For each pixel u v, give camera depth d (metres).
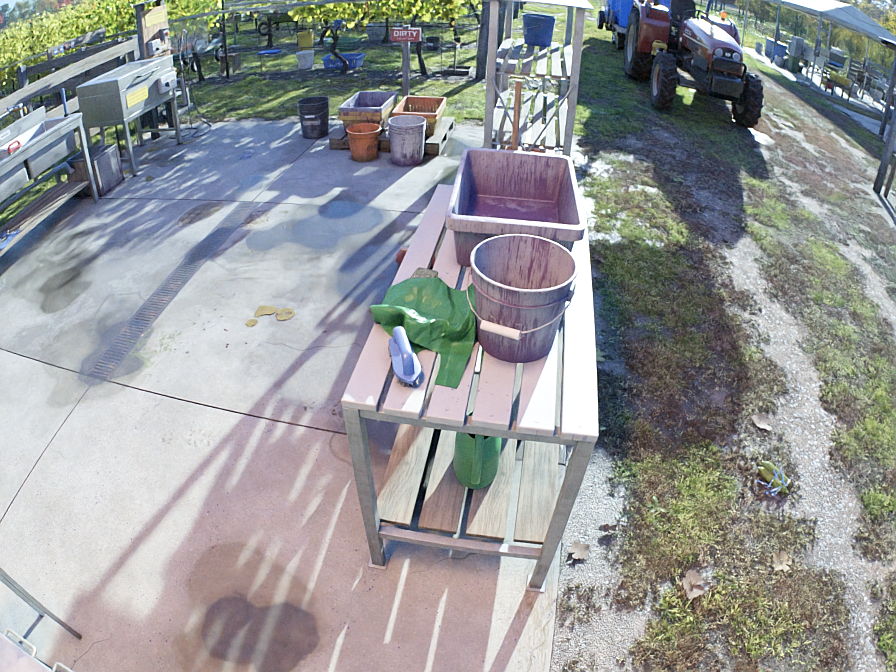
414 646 1.519
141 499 1.872
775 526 1.826
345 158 4.593
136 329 2.708
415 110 5.111
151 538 1.738
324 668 1.431
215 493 1.944
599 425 2.296
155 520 1.805
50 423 2.116
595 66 8.405
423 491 2.019
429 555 1.801
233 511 1.887
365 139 4.386
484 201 2.054
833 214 4.303
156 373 2.451
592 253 3.410
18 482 1.811
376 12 6.576
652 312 2.945
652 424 2.297
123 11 6.760
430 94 6.316
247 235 3.520
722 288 3.164
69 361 2.472
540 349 1.347
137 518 1.798
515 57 3.210
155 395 2.334
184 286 3.042
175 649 1.398
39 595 1.416
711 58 5.384
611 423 2.281
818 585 1.568
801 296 3.145
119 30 7.288
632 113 6.105
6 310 2.807
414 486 1.739
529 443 1.893
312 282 3.091
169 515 1.833
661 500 1.972
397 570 1.747
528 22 3.543
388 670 1.444
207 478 1.997
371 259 3.288
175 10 6.770
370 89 6.505
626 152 4.967
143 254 3.338
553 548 1.509
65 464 1.944
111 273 3.154
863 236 3.971
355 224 3.632
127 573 1.597
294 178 4.260
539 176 2.029
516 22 12.860
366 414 1.269
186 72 8.404
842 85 10.731
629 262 3.340
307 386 2.441
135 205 3.959
